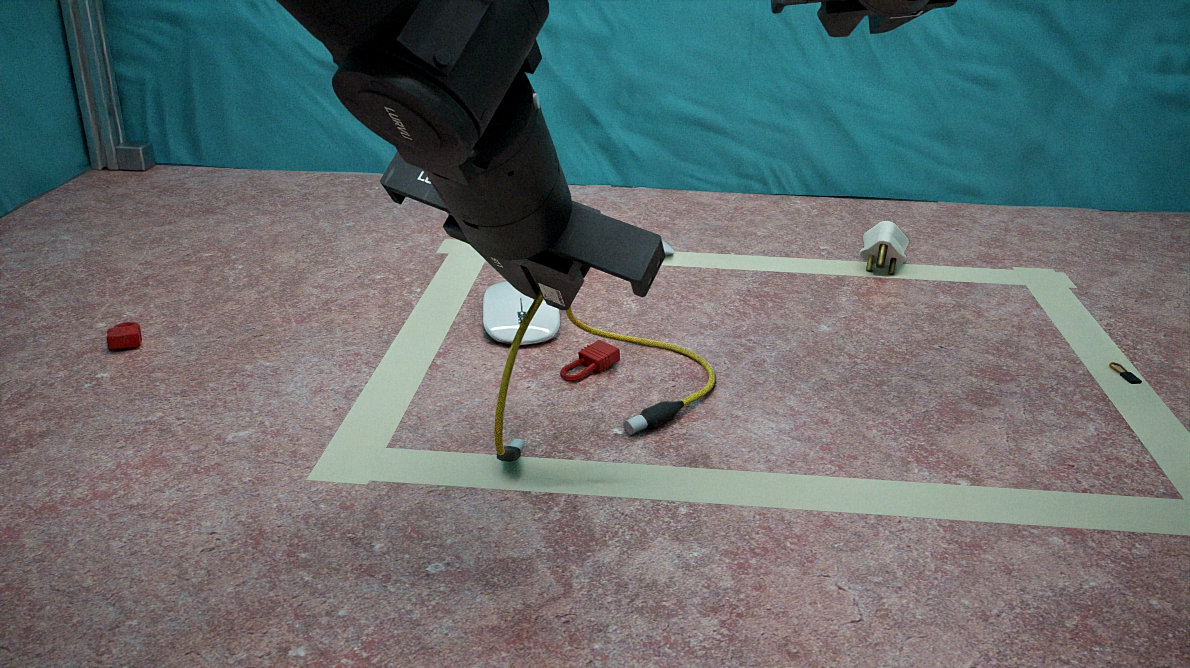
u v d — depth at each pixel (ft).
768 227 3.295
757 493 1.933
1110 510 1.909
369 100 1.242
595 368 2.357
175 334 2.492
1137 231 3.341
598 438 2.100
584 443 2.081
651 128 3.558
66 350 2.402
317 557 1.732
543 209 1.547
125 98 3.697
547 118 3.567
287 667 1.501
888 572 1.731
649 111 3.535
